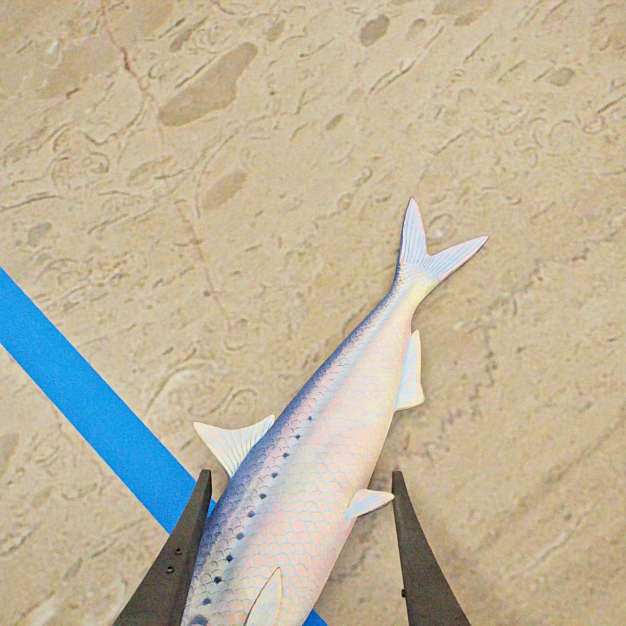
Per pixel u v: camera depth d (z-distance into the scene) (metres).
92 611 0.300
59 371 0.325
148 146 0.348
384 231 0.330
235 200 0.338
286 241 0.332
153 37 0.362
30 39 0.367
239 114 0.349
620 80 0.339
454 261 0.321
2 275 0.337
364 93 0.347
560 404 0.306
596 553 0.292
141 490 0.310
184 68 0.357
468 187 0.332
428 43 0.351
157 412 0.317
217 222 0.336
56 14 0.369
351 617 0.292
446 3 0.355
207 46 0.359
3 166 0.351
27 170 0.349
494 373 0.311
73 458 0.315
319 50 0.354
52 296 0.333
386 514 0.301
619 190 0.327
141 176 0.345
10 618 0.301
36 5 0.371
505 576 0.292
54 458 0.316
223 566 0.269
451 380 0.312
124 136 0.350
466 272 0.323
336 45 0.354
